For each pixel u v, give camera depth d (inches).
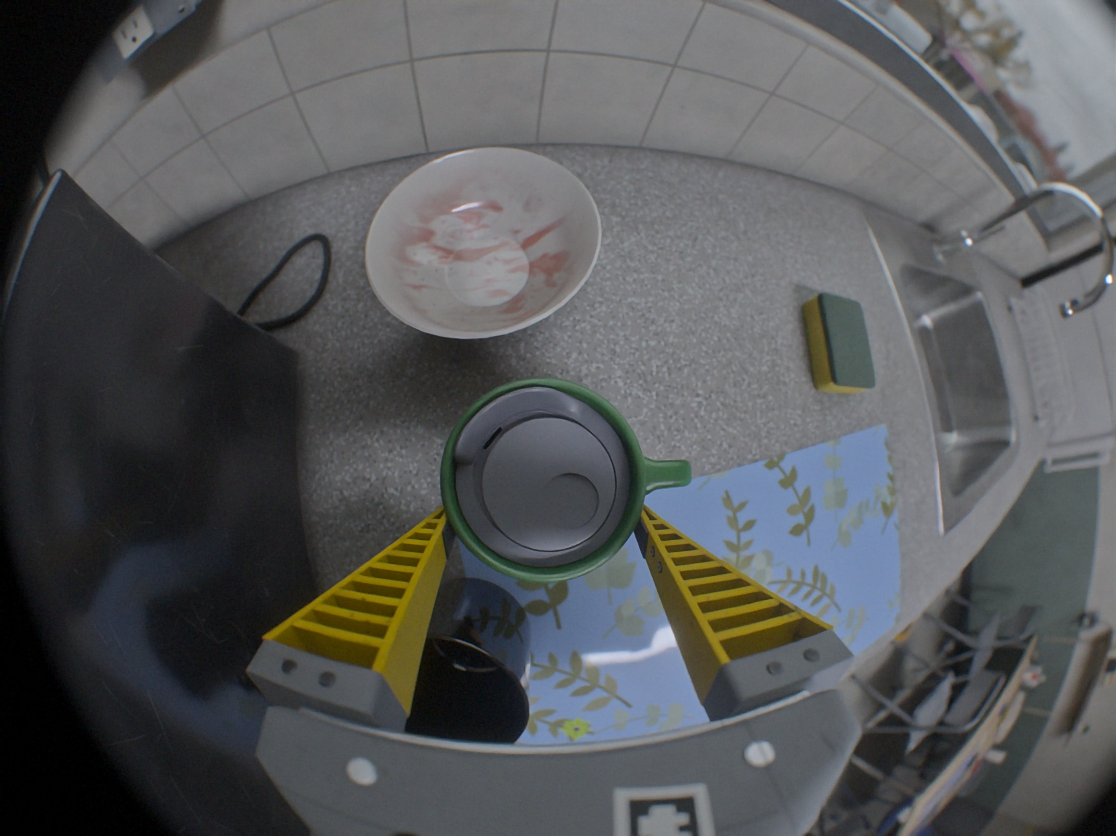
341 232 9.14
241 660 2.89
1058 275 23.35
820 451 11.94
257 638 3.64
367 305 9.06
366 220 9.45
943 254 18.01
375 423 8.58
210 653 2.21
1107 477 24.17
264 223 8.27
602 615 9.07
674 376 11.04
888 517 12.43
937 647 57.23
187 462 3.11
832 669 2.58
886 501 12.53
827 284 13.87
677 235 12.19
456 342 9.59
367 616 2.76
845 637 10.87
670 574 4.35
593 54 7.89
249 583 4.07
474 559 8.57
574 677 8.46
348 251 9.13
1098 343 18.23
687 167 13.17
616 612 9.18
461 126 9.67
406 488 8.50
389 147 9.37
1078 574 27.04
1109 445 16.74
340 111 6.89
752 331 12.16
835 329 11.71
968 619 57.39
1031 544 43.18
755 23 6.65
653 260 11.70
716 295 12.06
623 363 10.71
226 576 3.45
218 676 2.11
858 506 12.03
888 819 25.78
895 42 7.23
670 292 11.60
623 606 9.27
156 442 2.38
